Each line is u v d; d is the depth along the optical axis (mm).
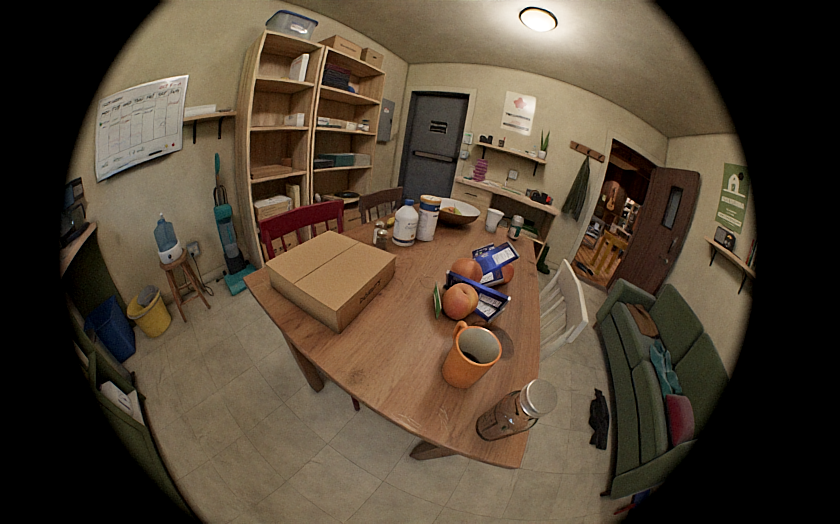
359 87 1813
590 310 1608
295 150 1438
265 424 526
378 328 395
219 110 724
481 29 1053
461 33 1217
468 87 2084
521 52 1222
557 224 2172
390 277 536
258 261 1383
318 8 783
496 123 2126
